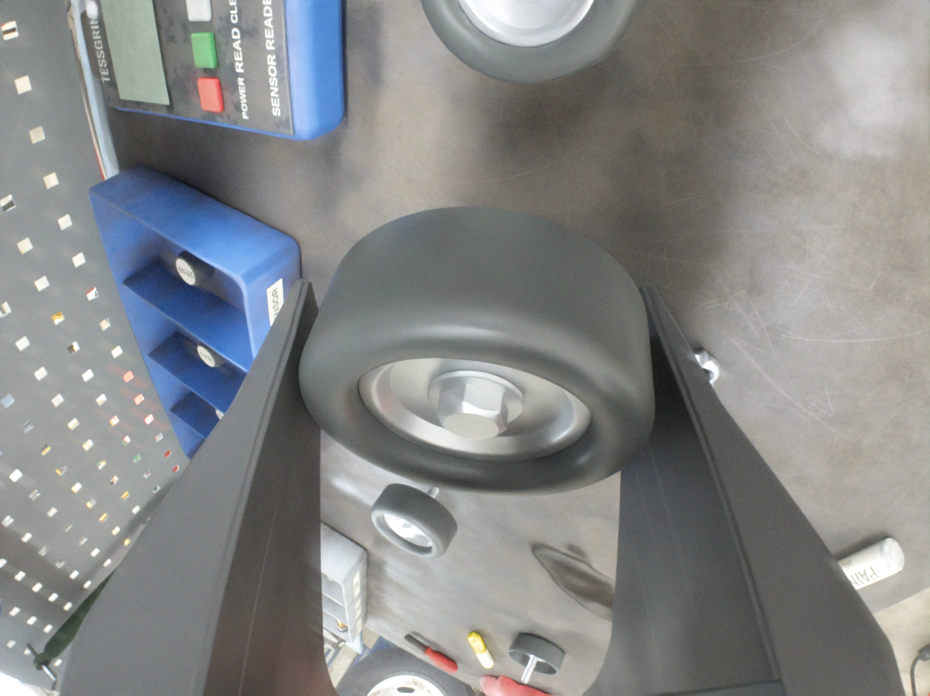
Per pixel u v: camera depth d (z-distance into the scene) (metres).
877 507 0.186
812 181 0.133
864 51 0.103
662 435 0.082
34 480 0.370
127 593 0.051
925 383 0.146
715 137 0.141
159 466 0.550
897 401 0.156
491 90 0.168
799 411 0.182
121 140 0.291
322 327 0.068
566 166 0.173
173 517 0.058
